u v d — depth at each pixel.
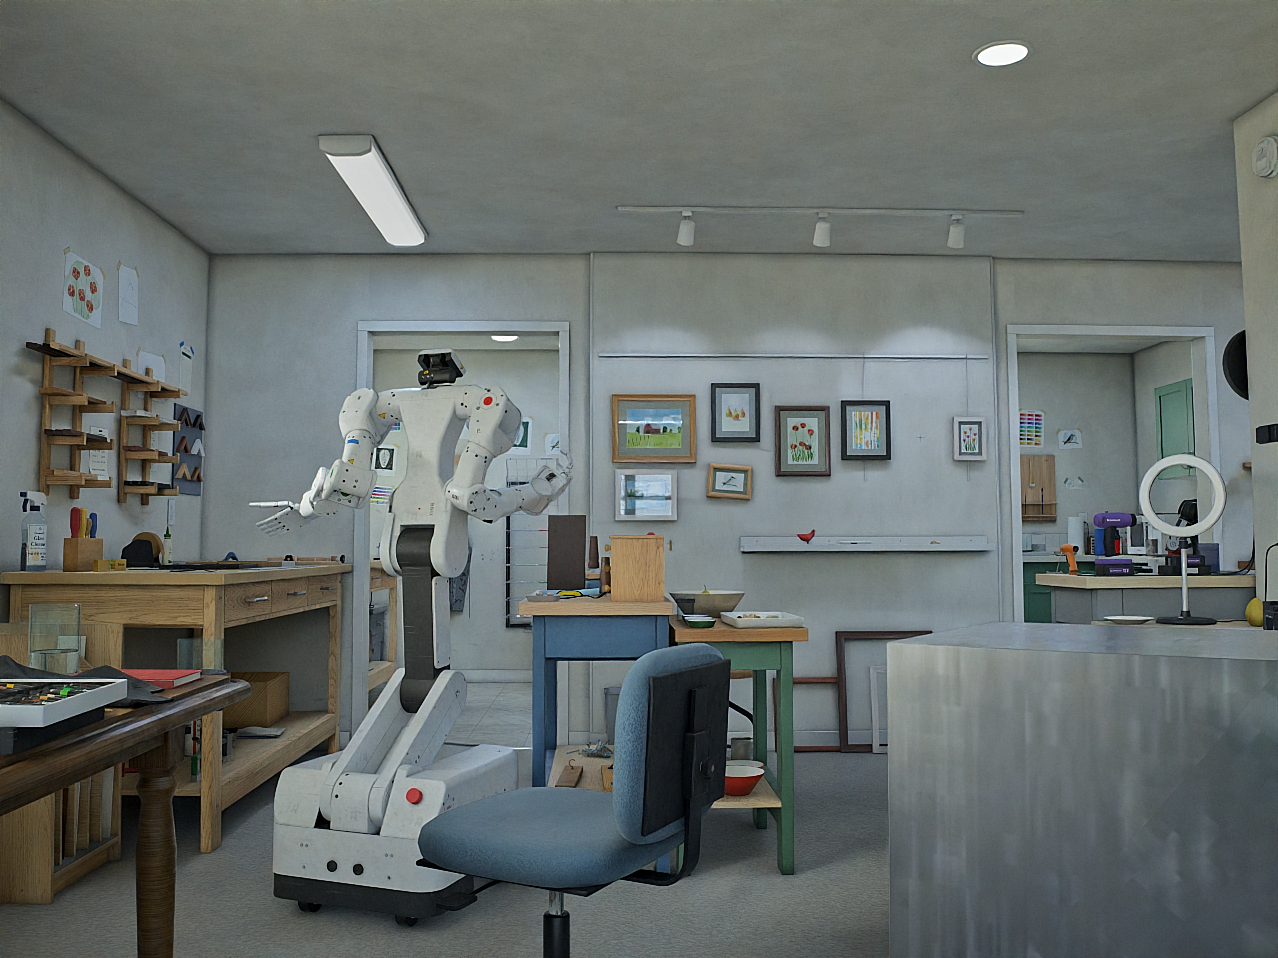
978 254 5.311
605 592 3.420
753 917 2.806
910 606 5.208
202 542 5.180
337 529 5.202
